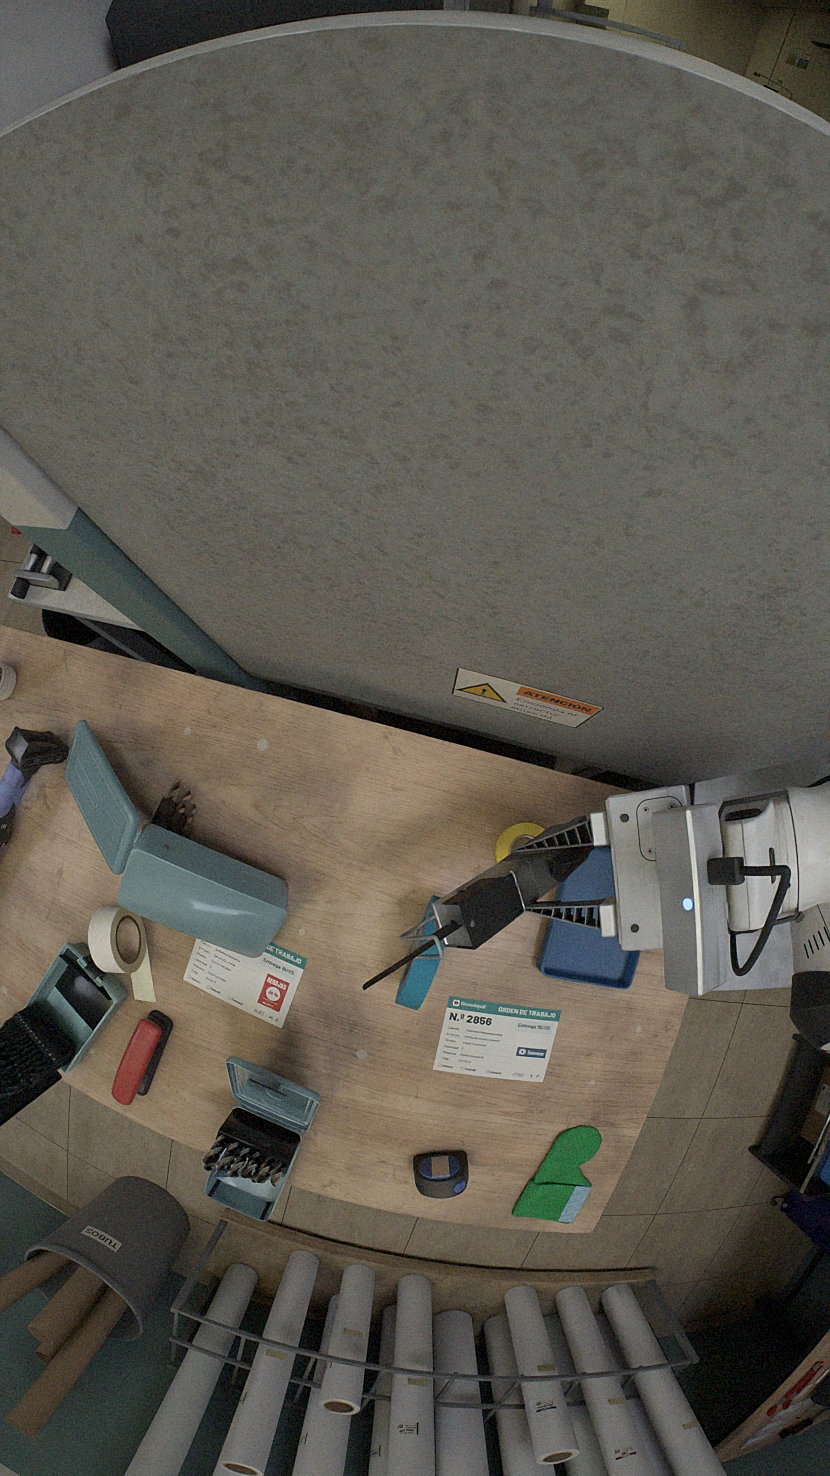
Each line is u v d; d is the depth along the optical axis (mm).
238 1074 453
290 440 212
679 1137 1267
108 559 386
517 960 584
